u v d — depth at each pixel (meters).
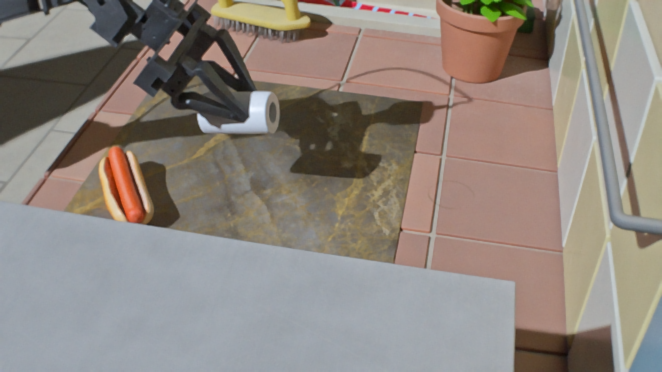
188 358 0.371
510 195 0.946
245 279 0.415
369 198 0.928
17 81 2.835
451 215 0.912
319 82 1.140
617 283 0.593
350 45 1.236
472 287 0.417
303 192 0.932
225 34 0.823
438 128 1.056
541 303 0.803
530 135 1.053
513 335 0.391
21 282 0.404
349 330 0.390
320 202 0.918
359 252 0.853
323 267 0.425
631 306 0.541
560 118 1.018
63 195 0.911
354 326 0.392
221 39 0.817
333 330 0.390
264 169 0.965
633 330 0.525
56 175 0.942
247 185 0.938
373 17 1.292
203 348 0.376
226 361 0.371
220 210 0.899
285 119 1.055
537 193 0.952
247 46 1.221
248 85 0.838
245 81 0.836
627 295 0.557
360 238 0.871
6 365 0.359
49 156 2.463
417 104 1.099
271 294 0.408
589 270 0.705
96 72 2.900
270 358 0.374
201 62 0.762
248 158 0.981
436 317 0.399
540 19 1.357
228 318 0.393
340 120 1.058
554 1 1.231
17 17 0.721
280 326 0.390
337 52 1.215
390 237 0.874
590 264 0.704
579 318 0.719
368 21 1.288
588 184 0.769
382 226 0.889
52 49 3.040
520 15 1.076
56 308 0.391
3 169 2.403
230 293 0.407
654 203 0.522
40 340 0.374
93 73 2.893
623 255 0.588
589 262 0.710
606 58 0.756
